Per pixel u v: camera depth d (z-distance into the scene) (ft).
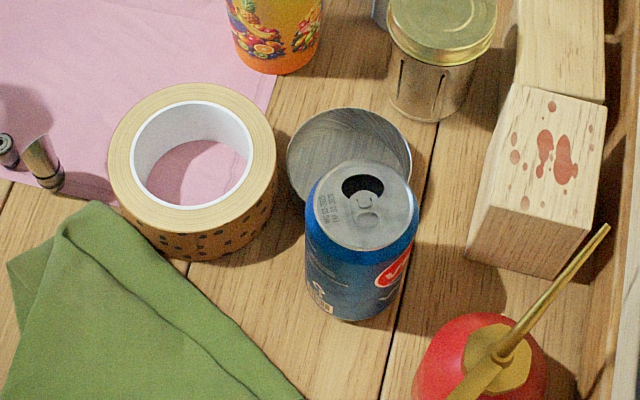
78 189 1.951
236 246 1.867
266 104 2.056
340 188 1.534
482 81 2.098
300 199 1.853
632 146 1.799
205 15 2.169
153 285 1.798
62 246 1.794
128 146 1.813
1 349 1.785
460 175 1.983
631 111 1.839
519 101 1.730
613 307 1.642
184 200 1.942
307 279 1.771
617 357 1.446
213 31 2.147
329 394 1.758
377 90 2.081
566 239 1.671
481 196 1.826
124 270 1.814
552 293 1.348
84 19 2.162
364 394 1.759
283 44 1.965
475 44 1.741
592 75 1.861
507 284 1.868
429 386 1.558
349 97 2.071
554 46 1.893
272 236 1.910
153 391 1.729
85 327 1.762
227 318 1.794
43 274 1.841
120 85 2.075
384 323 1.827
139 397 1.723
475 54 1.781
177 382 1.743
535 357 1.559
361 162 1.555
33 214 1.924
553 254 1.746
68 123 2.027
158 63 2.104
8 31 2.145
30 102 2.051
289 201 1.948
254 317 1.828
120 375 1.733
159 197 1.945
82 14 2.169
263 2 1.805
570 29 1.915
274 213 1.935
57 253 1.794
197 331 1.789
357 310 1.735
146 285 1.801
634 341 1.372
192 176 1.969
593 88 1.846
